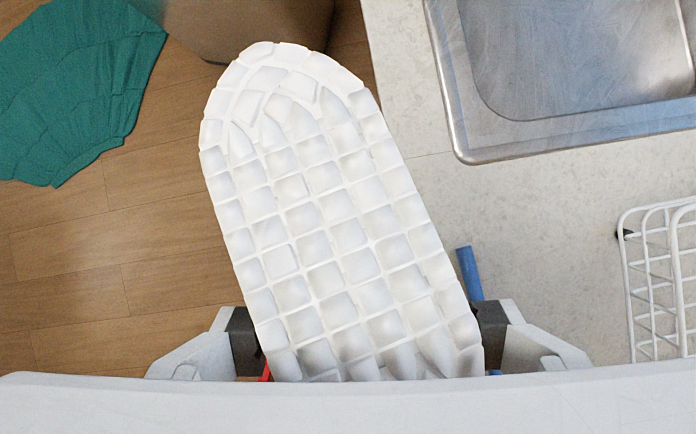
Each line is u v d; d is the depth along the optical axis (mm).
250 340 130
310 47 1103
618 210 452
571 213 455
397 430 82
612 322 457
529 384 92
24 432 79
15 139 1384
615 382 90
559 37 590
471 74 453
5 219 1412
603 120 446
